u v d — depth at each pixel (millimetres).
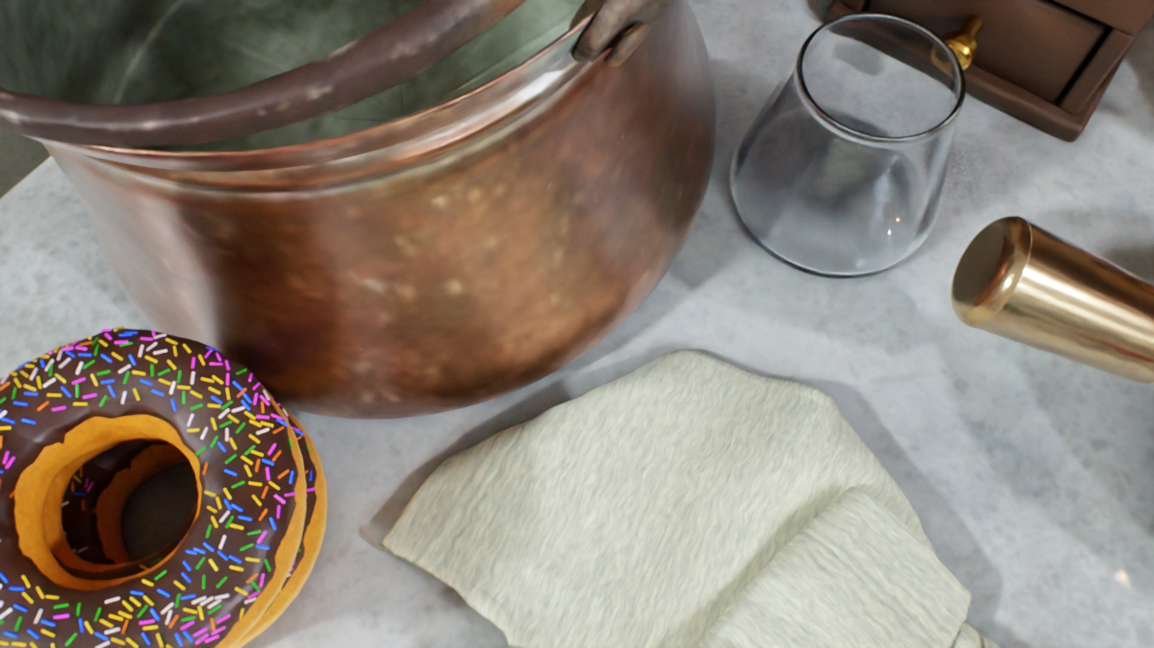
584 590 323
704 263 390
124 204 274
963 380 366
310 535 320
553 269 319
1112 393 363
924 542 324
